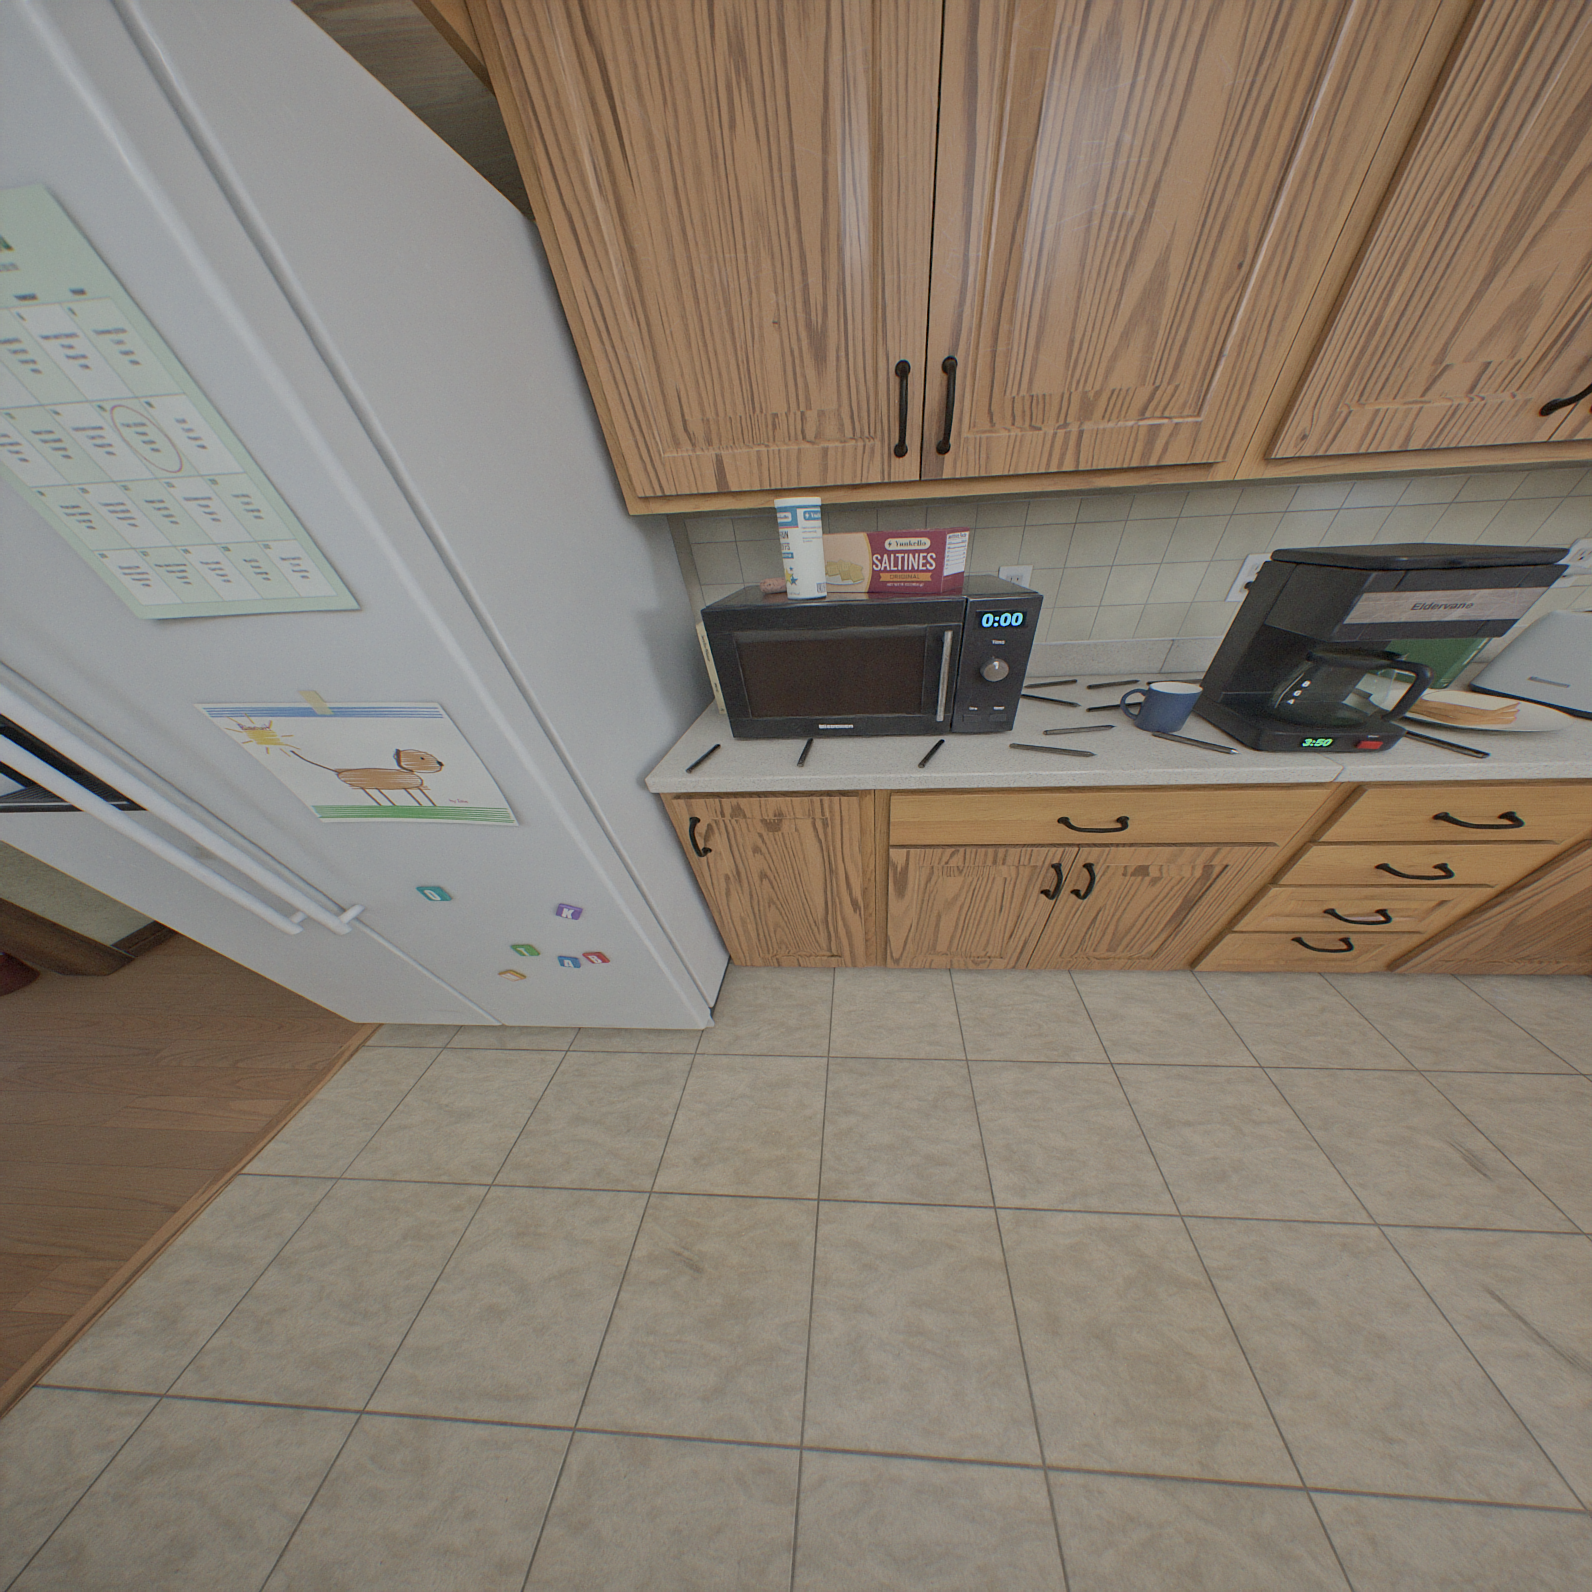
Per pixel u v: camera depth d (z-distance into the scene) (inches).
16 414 14.27
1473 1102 41.30
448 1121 43.98
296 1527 25.94
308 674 20.25
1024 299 23.65
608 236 22.78
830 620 30.45
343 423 15.20
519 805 25.39
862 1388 29.19
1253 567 41.37
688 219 22.30
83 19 10.23
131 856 30.12
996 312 24.11
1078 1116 41.82
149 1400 30.14
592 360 26.36
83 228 11.66
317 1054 50.53
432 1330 32.24
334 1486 27.02
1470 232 21.66
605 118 20.53
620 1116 43.64
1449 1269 32.47
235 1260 35.97
